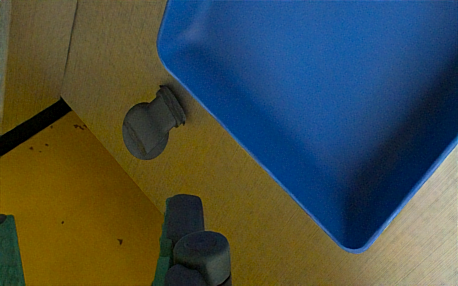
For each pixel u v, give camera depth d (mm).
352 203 255
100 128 371
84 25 337
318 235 287
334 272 290
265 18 249
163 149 309
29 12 294
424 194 238
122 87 339
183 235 134
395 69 220
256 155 253
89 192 400
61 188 391
